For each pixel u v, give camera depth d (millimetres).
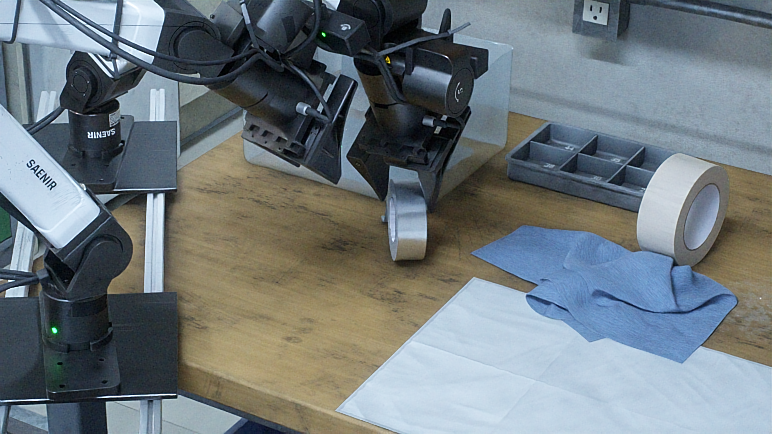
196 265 1881
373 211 2008
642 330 1774
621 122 2216
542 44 2230
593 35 2132
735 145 2146
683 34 2121
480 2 2252
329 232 1958
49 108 2202
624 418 1631
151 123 2154
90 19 1511
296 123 1678
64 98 2000
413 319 1788
